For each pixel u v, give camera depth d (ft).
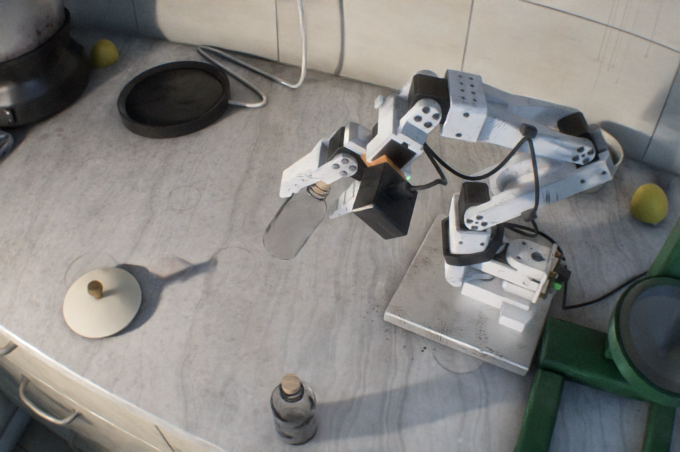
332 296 2.084
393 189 1.395
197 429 1.720
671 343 1.389
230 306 2.042
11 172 2.499
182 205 2.370
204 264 2.166
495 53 2.582
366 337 1.971
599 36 2.300
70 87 2.796
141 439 2.500
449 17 2.543
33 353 1.923
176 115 2.696
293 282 2.121
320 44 2.922
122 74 3.041
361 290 2.104
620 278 2.154
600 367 1.778
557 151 1.477
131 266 2.147
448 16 2.541
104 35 3.361
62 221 2.293
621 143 2.624
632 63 2.315
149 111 2.719
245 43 3.095
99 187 2.434
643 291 1.397
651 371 1.235
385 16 2.666
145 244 2.223
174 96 2.802
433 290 2.040
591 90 2.503
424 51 2.723
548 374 1.795
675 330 1.400
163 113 2.707
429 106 1.411
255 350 1.925
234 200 2.395
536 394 1.747
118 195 2.402
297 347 1.938
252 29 3.009
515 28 2.450
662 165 2.599
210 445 1.694
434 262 2.125
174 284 2.098
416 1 2.548
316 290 2.100
